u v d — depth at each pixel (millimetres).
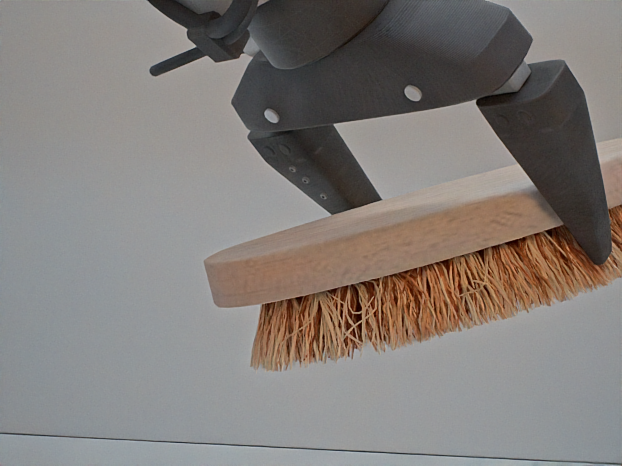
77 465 1141
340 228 512
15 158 1190
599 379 1153
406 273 515
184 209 1177
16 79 1181
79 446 1191
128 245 1188
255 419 1194
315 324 507
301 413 1188
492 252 506
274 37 478
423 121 1143
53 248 1196
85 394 1210
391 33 465
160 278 1188
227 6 457
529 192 498
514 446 1169
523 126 466
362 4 473
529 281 502
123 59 1167
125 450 1181
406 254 494
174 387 1199
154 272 1188
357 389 1179
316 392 1184
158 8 469
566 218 494
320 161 548
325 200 564
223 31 446
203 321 1188
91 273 1195
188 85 1163
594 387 1154
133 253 1188
